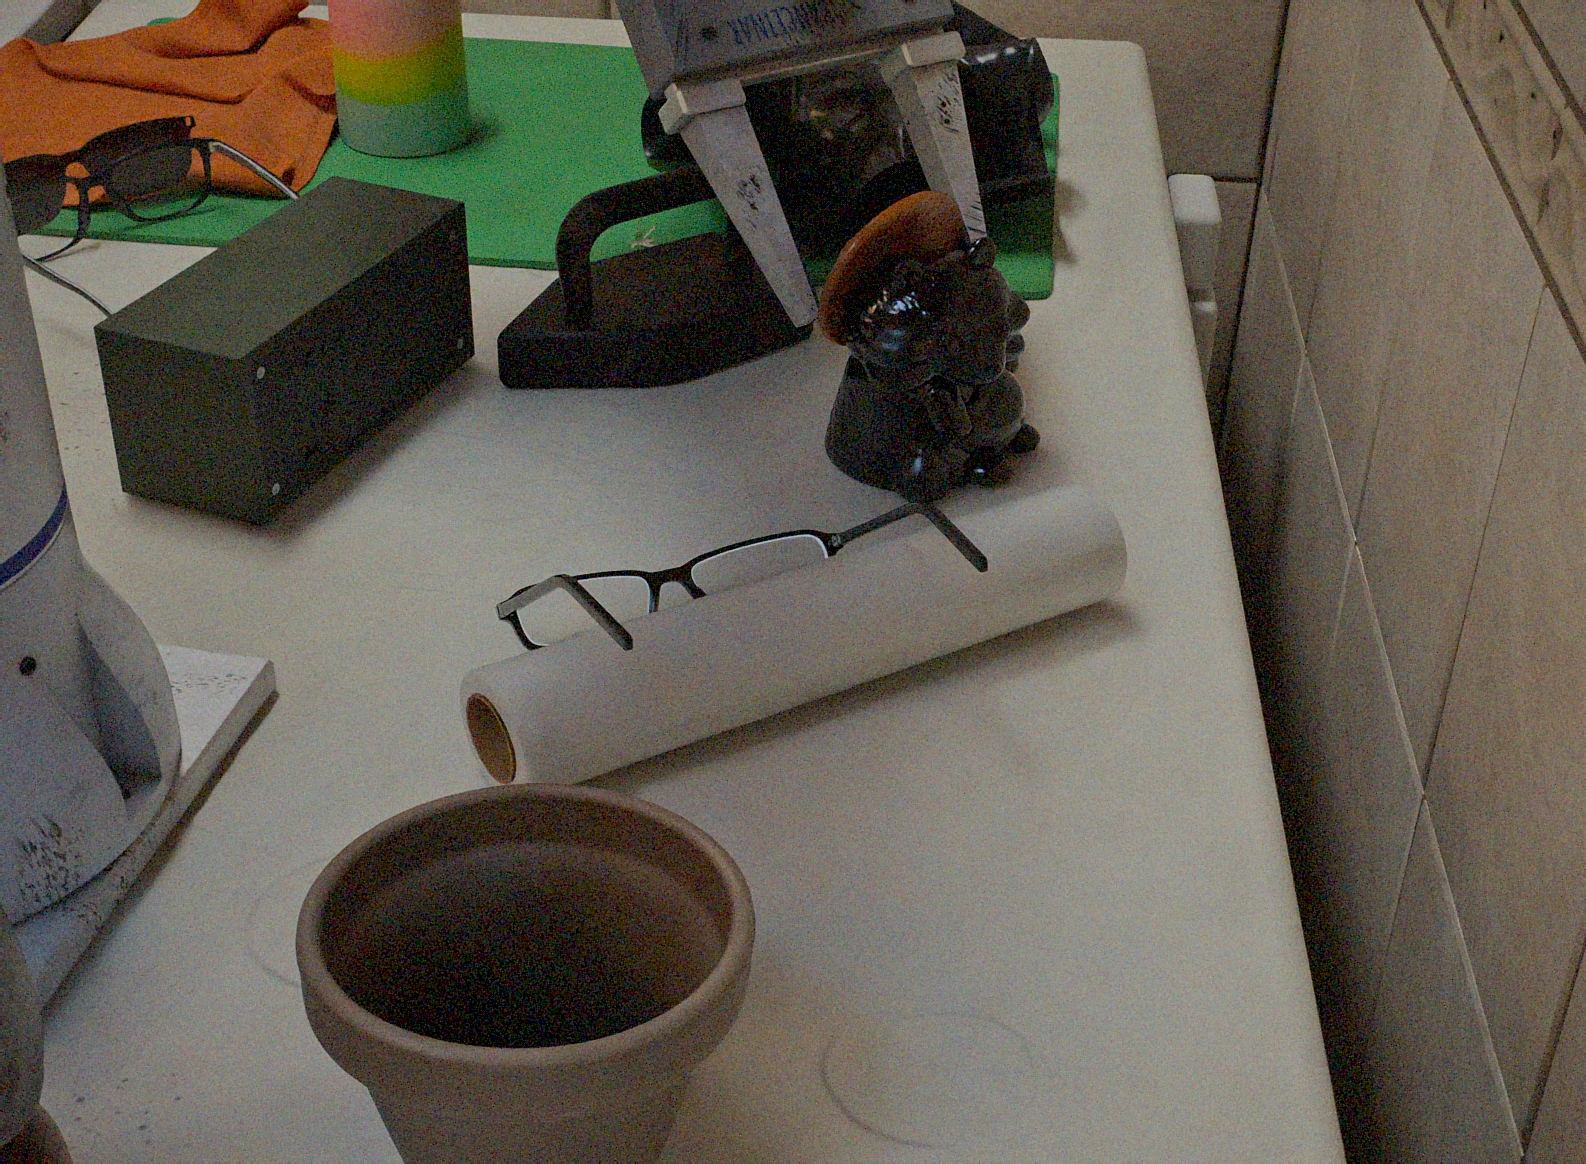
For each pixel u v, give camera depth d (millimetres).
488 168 1250
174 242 1170
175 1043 707
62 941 723
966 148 1008
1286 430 1387
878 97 1156
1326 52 1330
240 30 1375
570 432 1024
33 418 700
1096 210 1238
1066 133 1326
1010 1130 685
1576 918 776
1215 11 1480
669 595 918
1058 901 771
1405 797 1029
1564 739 799
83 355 1071
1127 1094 699
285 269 969
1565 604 806
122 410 941
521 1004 681
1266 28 1485
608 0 1497
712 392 1058
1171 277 1173
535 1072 571
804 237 1180
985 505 981
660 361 1051
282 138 1263
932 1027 720
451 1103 579
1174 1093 700
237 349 909
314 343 948
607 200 1031
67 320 1099
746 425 1034
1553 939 801
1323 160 1318
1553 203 850
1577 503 799
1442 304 1011
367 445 1010
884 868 782
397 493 977
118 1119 681
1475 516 934
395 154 1256
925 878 779
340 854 632
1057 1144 681
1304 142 1385
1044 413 1050
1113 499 988
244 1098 689
